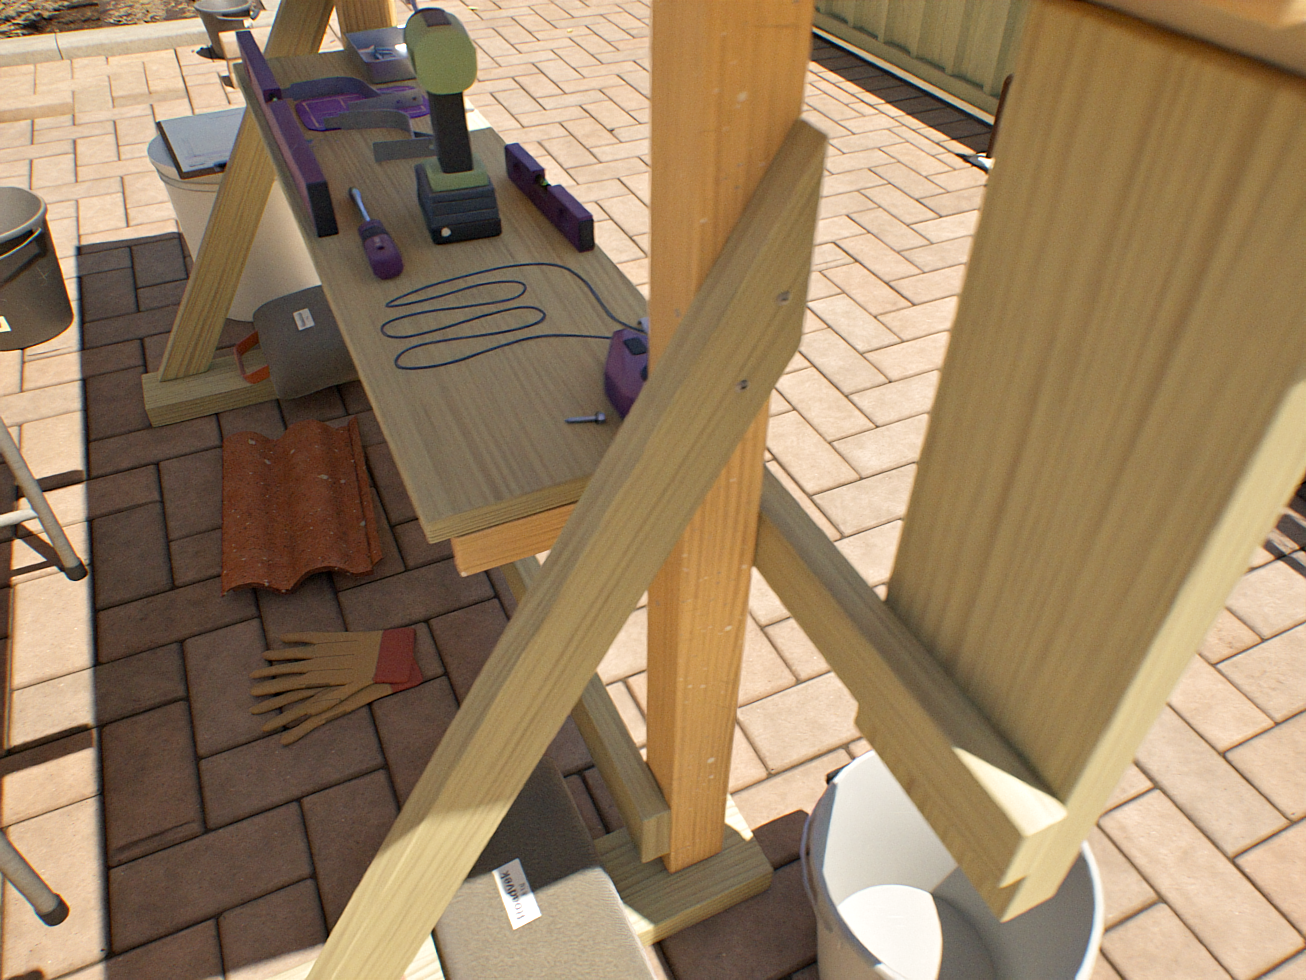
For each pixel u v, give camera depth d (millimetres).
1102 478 485
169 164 1884
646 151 2857
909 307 2204
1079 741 556
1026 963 1010
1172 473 445
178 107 3088
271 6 3717
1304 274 364
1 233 2071
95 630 1459
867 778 1025
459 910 1025
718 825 1101
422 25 938
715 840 1121
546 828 1077
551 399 852
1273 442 402
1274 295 377
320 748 1303
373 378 873
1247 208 377
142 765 1281
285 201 1988
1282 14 245
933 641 668
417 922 875
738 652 898
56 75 3300
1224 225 388
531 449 798
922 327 2131
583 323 948
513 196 1164
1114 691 519
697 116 547
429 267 1029
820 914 971
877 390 1947
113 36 3455
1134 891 1164
